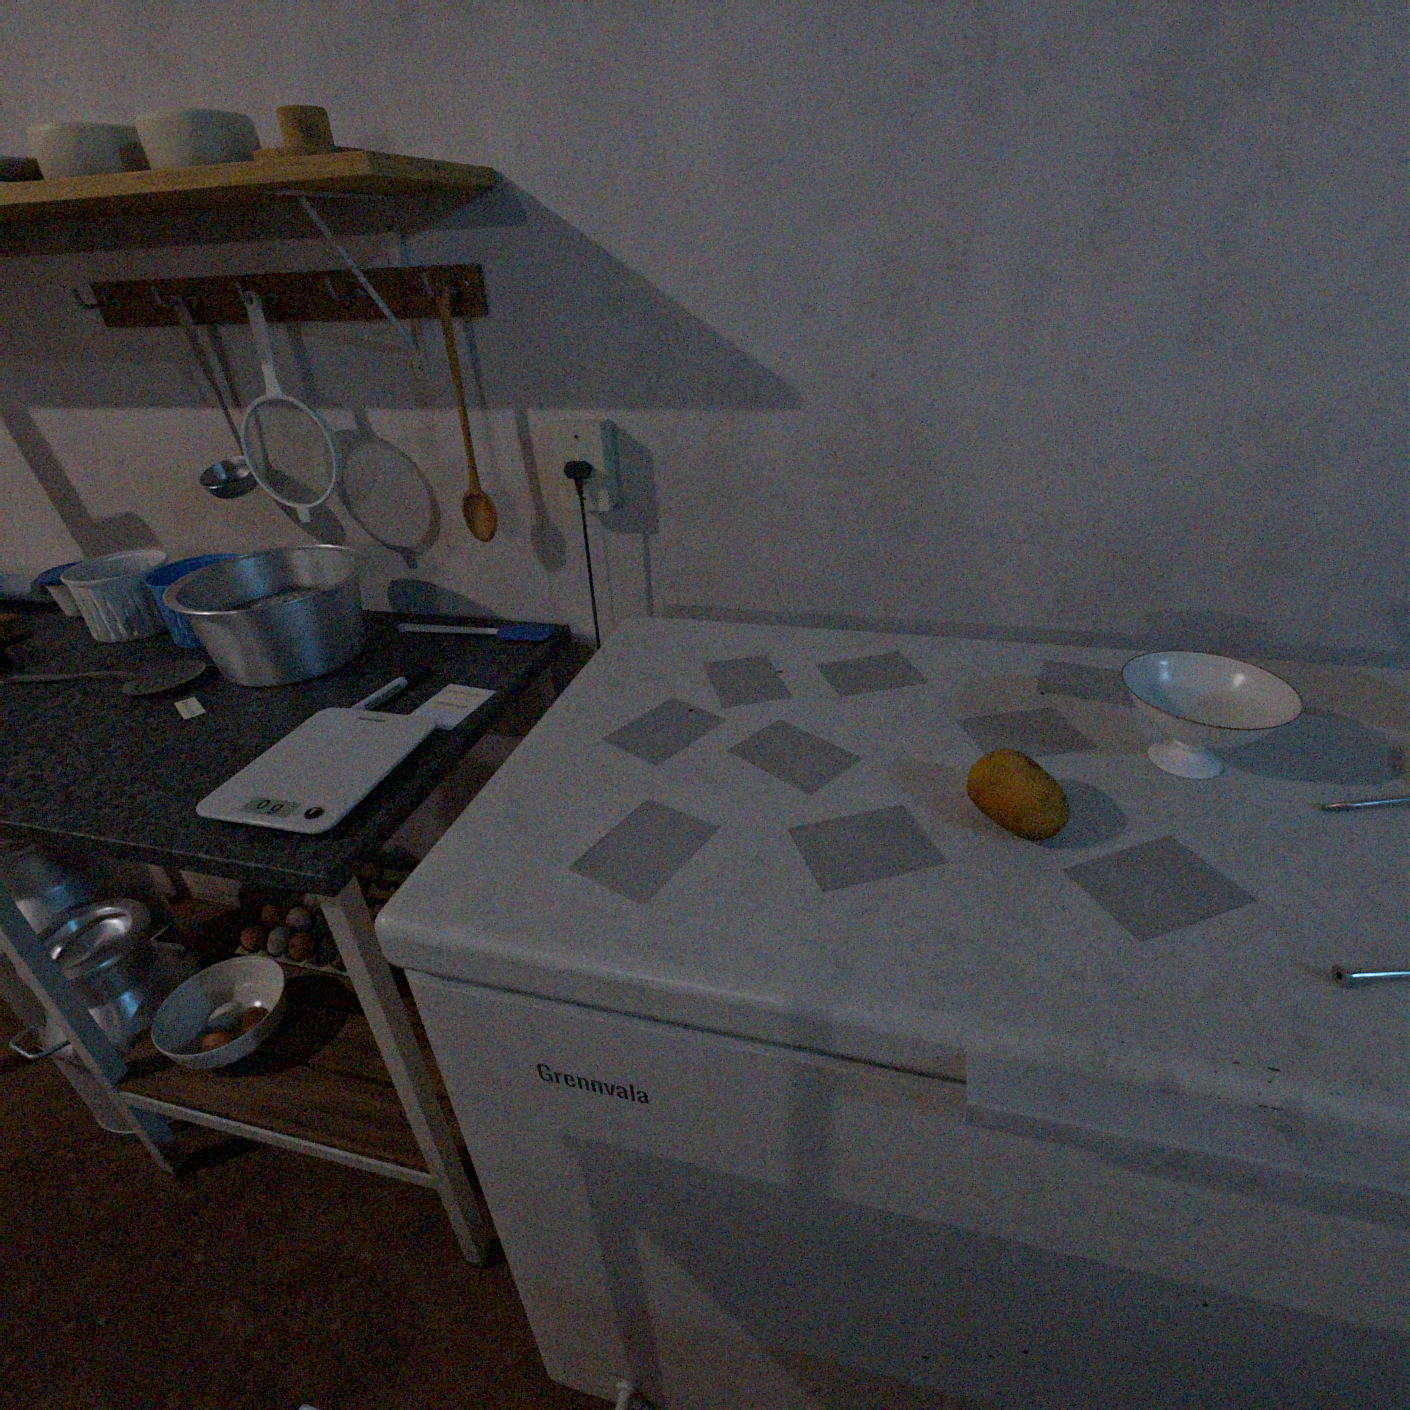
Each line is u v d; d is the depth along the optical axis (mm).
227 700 1062
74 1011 1151
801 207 885
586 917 593
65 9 980
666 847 657
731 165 882
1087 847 634
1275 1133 448
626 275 969
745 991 533
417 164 809
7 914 1051
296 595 1199
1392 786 684
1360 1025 485
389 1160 1107
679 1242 744
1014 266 862
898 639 975
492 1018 632
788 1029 535
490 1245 1221
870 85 815
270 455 1235
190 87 988
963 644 955
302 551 1208
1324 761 719
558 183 936
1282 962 528
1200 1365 623
